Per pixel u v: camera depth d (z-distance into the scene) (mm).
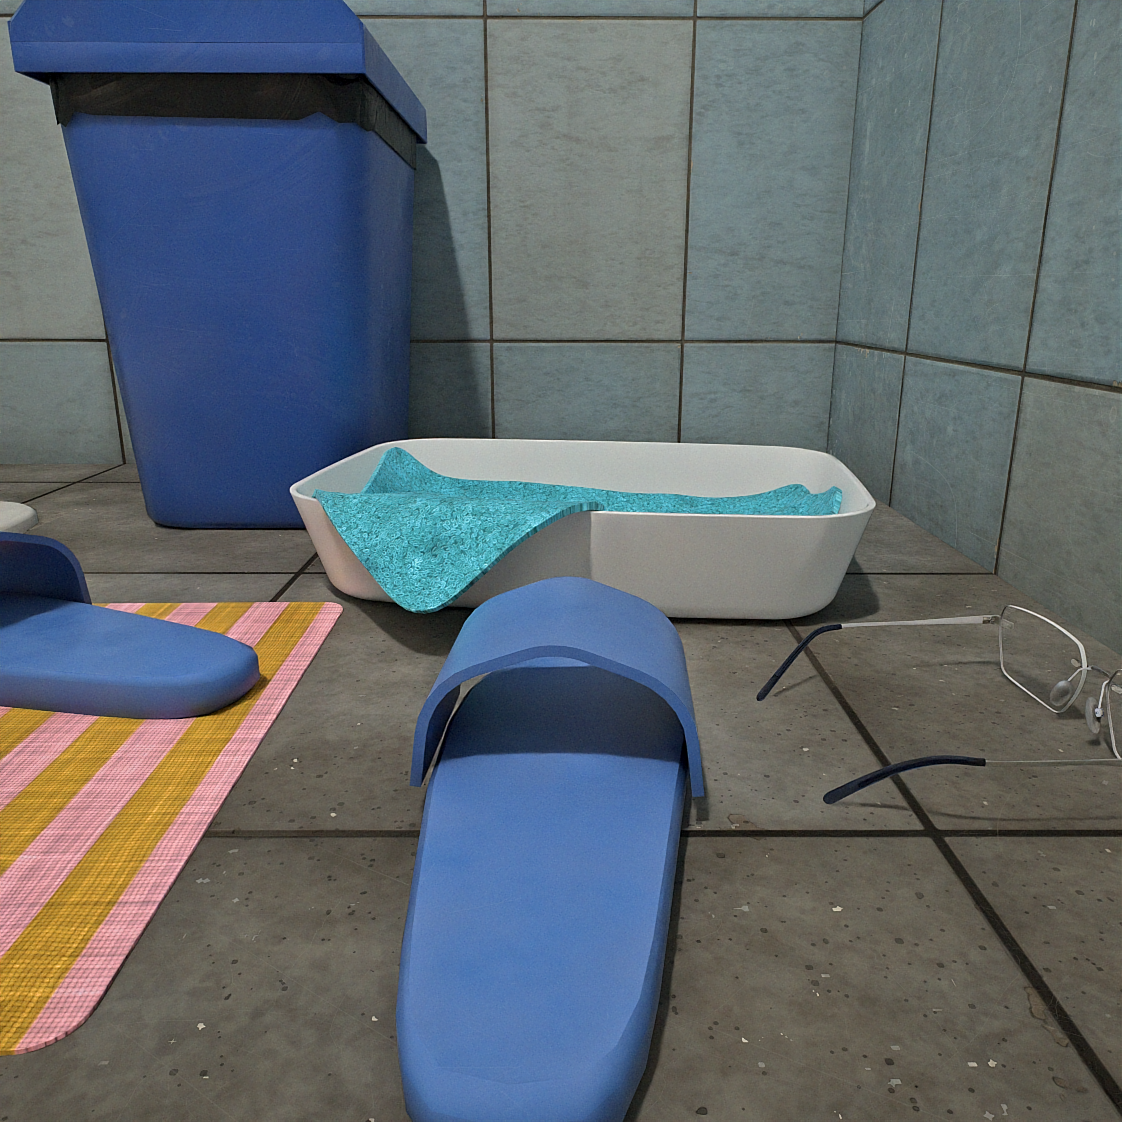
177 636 428
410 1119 201
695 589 488
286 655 455
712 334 942
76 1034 224
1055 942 256
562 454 700
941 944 256
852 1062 216
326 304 646
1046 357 534
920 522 721
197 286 638
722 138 889
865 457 851
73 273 922
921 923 264
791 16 860
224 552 642
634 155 893
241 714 391
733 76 874
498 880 253
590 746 328
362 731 379
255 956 250
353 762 354
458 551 452
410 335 941
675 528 470
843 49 868
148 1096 206
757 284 928
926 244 710
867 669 444
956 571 602
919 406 723
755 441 974
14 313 932
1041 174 540
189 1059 217
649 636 332
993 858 295
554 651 297
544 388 957
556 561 488
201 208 621
